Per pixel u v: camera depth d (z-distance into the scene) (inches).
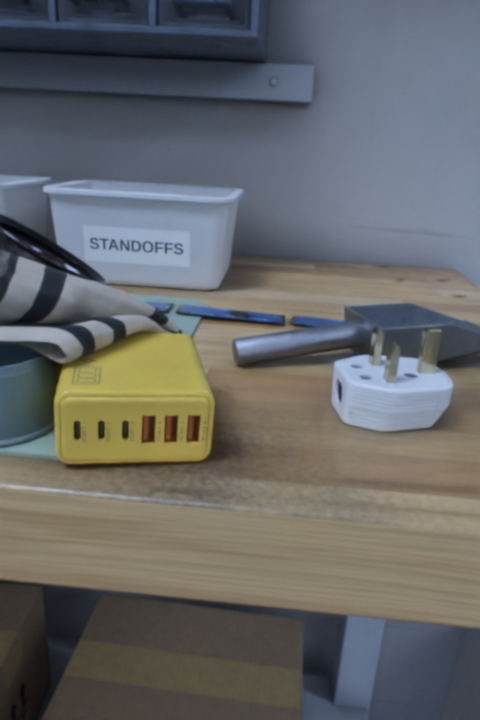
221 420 10.62
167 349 10.30
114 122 25.11
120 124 25.12
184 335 11.11
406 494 8.63
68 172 26.01
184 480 8.68
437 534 7.97
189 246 19.00
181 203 18.44
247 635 27.31
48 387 9.64
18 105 25.20
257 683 24.91
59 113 25.17
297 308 18.26
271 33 23.42
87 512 8.34
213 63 23.20
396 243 25.89
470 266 25.97
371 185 25.12
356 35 23.19
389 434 10.44
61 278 10.05
